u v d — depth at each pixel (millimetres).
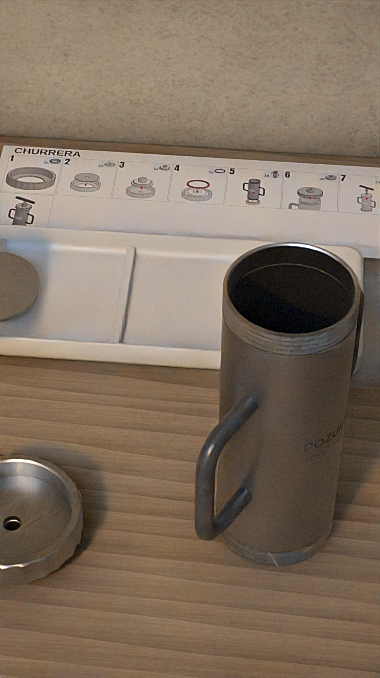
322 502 832
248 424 779
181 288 1017
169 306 1005
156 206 1080
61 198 1086
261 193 1091
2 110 1130
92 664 814
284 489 808
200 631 829
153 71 1093
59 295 1012
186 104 1111
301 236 1058
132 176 1104
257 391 758
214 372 967
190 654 819
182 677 809
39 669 812
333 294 780
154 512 887
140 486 901
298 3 1041
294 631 830
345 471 910
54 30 1074
